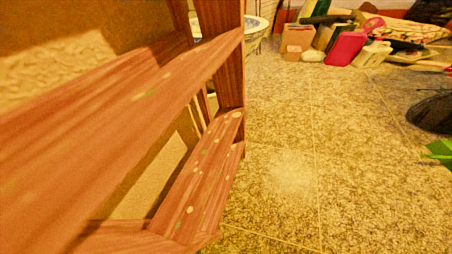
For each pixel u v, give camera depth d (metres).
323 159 0.745
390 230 0.536
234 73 0.322
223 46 0.175
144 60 0.203
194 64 0.150
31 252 0.052
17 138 0.113
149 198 0.359
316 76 1.325
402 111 0.969
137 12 0.210
